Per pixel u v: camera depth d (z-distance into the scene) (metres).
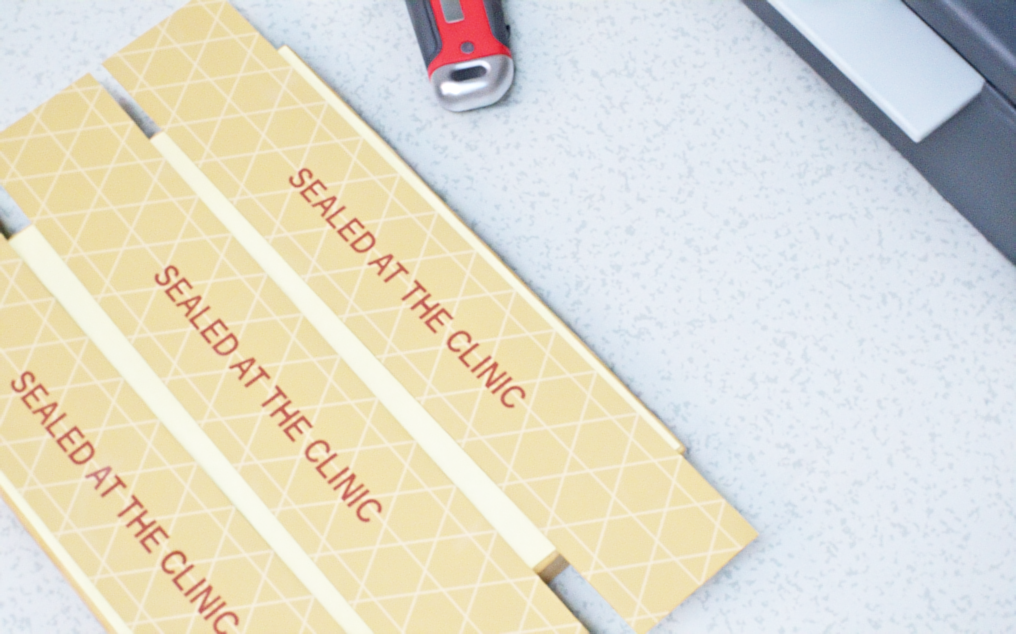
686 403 0.628
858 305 0.644
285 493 0.592
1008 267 0.650
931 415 0.625
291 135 0.650
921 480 0.615
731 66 0.687
